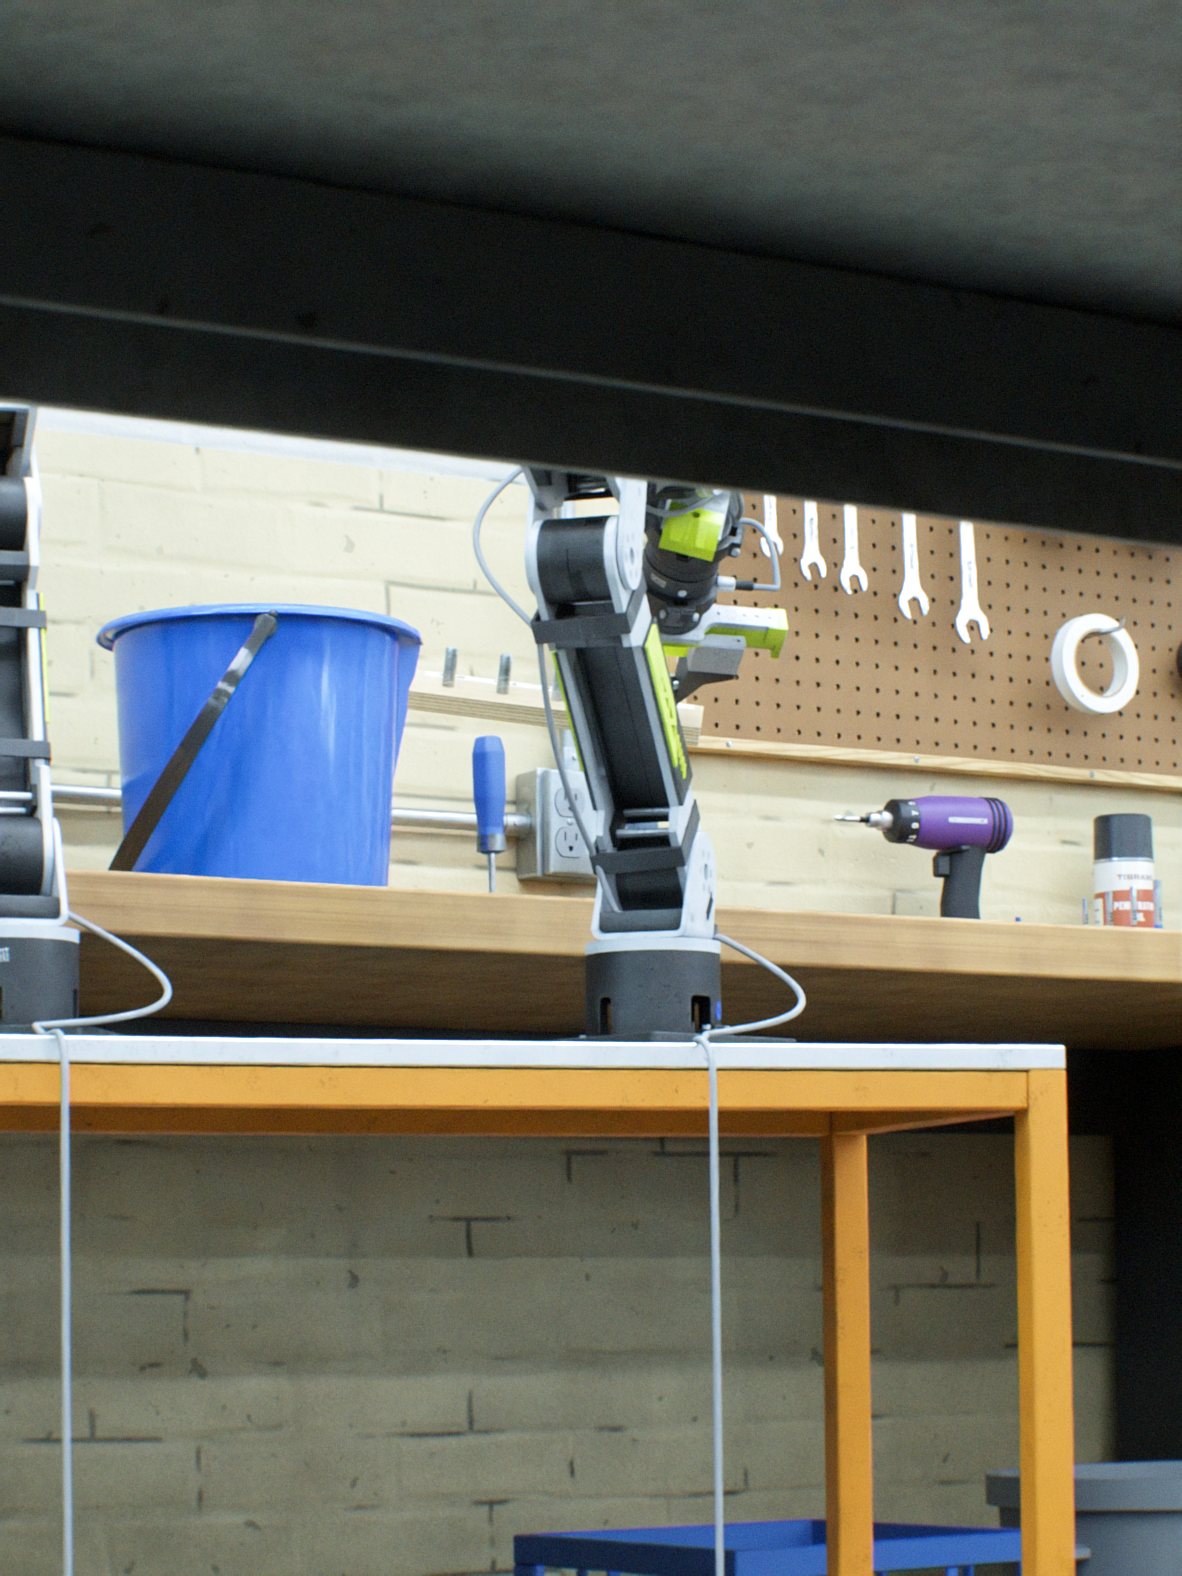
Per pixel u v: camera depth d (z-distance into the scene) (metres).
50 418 3.584
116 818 3.571
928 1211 4.022
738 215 0.976
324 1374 3.616
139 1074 2.405
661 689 2.650
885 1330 3.974
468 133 0.904
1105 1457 4.112
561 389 1.093
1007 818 3.997
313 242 0.938
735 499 2.897
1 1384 3.438
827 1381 2.913
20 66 0.848
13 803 2.653
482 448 1.077
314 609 3.200
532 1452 3.728
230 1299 3.573
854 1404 2.897
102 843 3.560
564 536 2.583
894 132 0.907
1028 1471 2.560
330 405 1.052
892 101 0.883
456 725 3.783
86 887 2.716
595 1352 3.781
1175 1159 4.038
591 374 0.977
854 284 1.027
